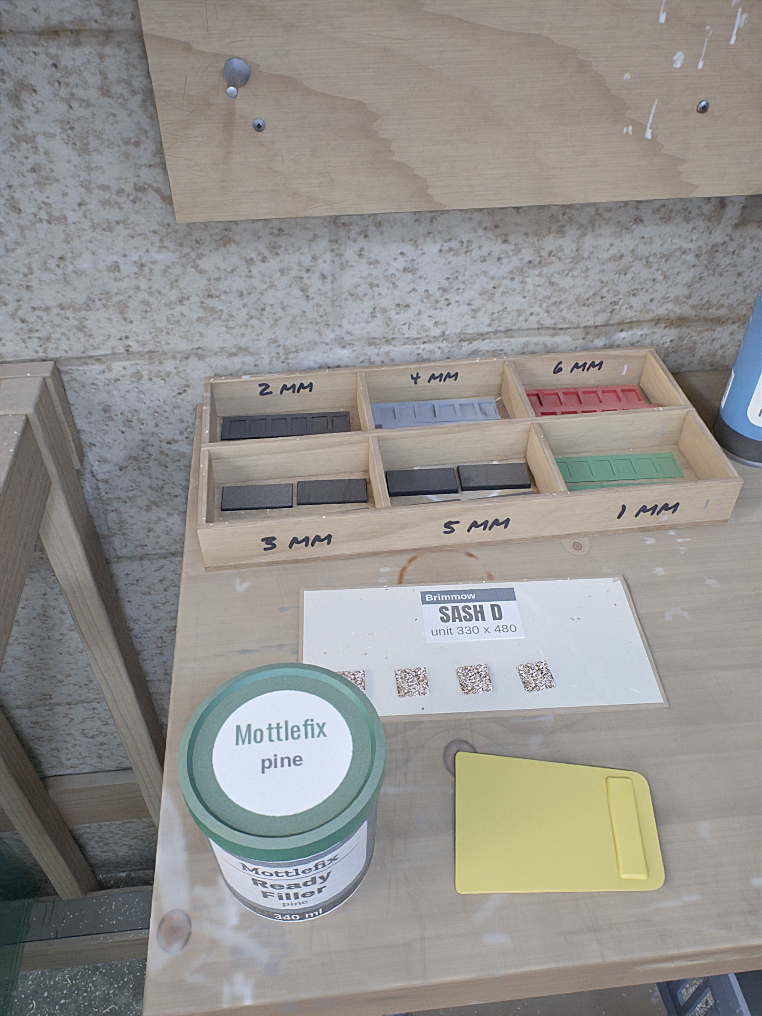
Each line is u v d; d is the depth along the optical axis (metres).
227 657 0.497
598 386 0.687
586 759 0.446
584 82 0.508
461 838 0.413
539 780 0.434
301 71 0.487
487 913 0.389
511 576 0.543
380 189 0.540
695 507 0.562
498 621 0.511
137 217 0.575
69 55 0.504
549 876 0.398
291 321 0.643
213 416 0.629
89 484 0.732
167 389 0.674
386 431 0.591
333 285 0.626
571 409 0.646
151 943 0.380
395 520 0.535
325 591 0.530
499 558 0.555
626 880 0.396
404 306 0.645
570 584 0.534
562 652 0.495
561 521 0.555
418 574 0.545
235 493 0.590
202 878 0.401
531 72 0.501
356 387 0.658
